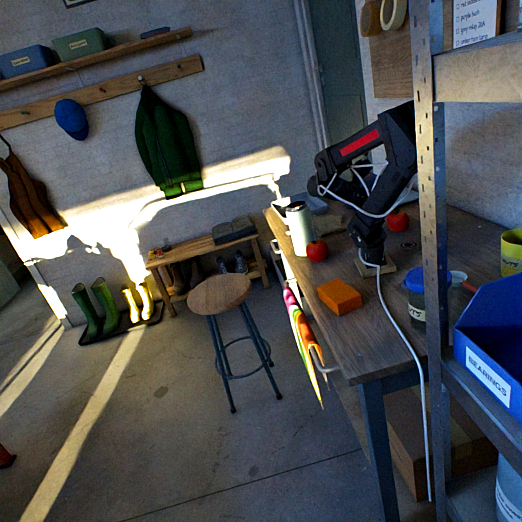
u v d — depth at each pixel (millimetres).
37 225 2542
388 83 1352
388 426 1092
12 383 2499
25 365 2668
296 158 2670
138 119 2370
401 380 712
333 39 1915
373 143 762
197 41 2276
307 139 2623
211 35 2273
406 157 694
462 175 1108
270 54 2361
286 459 1473
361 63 1679
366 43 1471
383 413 738
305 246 1121
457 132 1073
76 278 2836
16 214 2525
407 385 720
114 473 1629
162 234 2779
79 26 2164
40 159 2442
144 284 2789
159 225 2745
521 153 865
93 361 2479
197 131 2500
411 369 702
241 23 2267
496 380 481
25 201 2467
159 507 1432
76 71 2253
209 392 1926
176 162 2451
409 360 658
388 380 707
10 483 1732
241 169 2650
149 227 2742
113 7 2147
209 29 2258
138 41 2069
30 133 2368
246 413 1736
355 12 1594
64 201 2578
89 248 2748
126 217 2686
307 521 1249
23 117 2306
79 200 2589
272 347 2118
